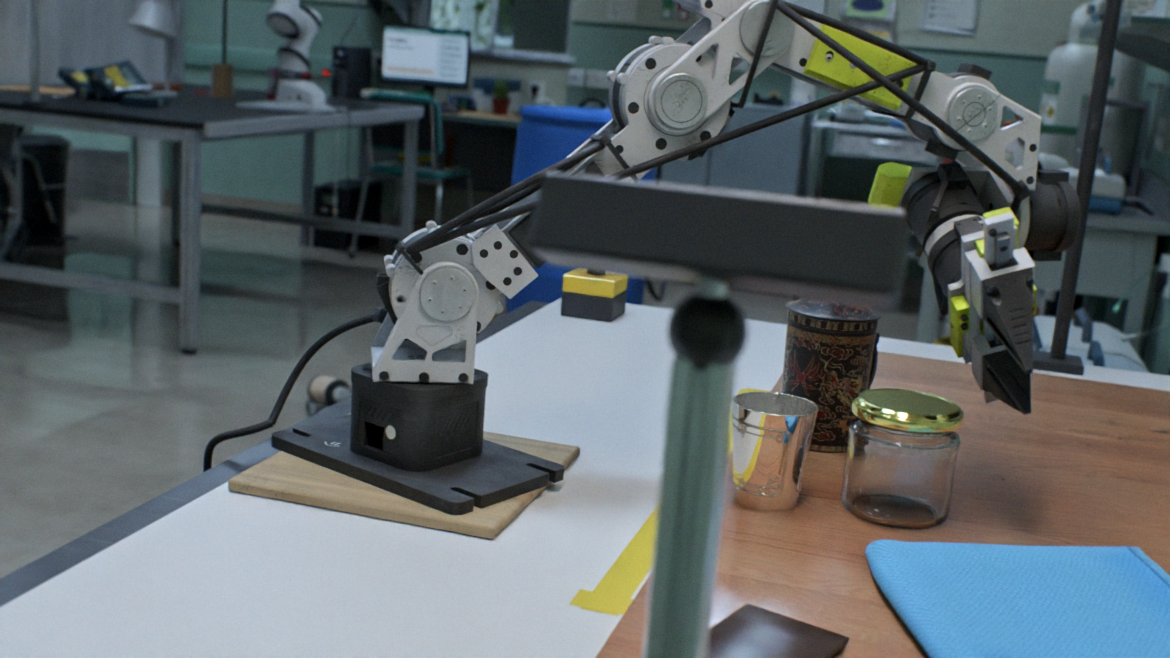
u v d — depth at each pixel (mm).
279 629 778
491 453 1065
